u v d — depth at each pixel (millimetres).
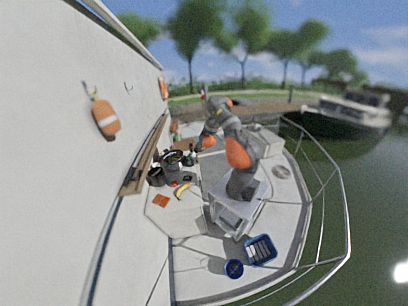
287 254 796
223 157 2431
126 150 692
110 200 435
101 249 279
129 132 770
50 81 185
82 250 206
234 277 706
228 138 654
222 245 1018
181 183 961
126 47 727
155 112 1622
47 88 179
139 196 730
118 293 232
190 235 1113
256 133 2506
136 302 274
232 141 626
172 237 1068
